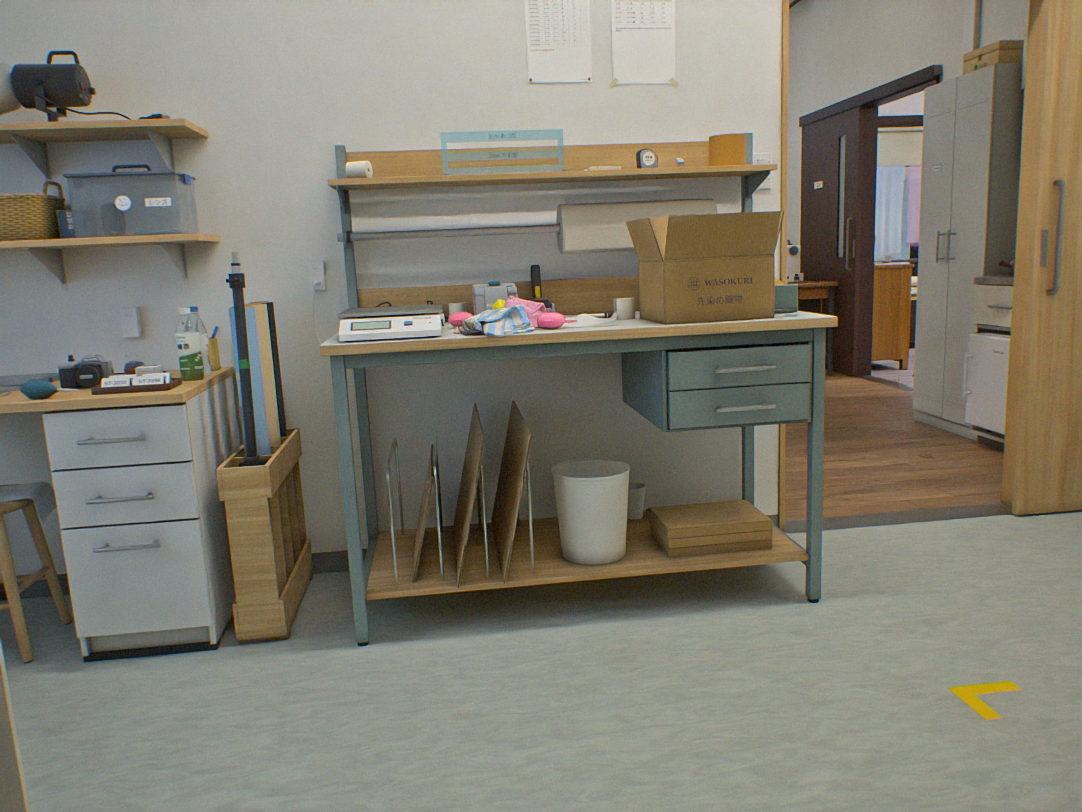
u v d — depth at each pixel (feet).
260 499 7.531
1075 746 5.683
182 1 8.322
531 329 7.335
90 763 6.009
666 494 9.866
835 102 21.693
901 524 10.253
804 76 23.367
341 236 8.470
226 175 8.657
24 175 8.425
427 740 6.104
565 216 8.531
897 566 8.945
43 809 5.513
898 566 8.944
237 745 6.151
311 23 8.500
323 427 9.236
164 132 8.108
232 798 5.538
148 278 8.741
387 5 8.558
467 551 8.577
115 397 7.106
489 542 8.817
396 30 8.610
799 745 5.837
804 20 23.139
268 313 8.589
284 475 8.170
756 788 5.396
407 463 9.422
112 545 7.359
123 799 5.580
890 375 21.490
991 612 7.755
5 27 8.173
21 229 7.829
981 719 6.050
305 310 8.992
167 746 6.179
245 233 8.779
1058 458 10.231
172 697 6.887
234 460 7.854
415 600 8.629
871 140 20.570
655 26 8.907
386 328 7.207
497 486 9.410
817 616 7.837
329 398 9.188
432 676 7.038
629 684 6.762
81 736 6.366
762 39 9.075
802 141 23.393
